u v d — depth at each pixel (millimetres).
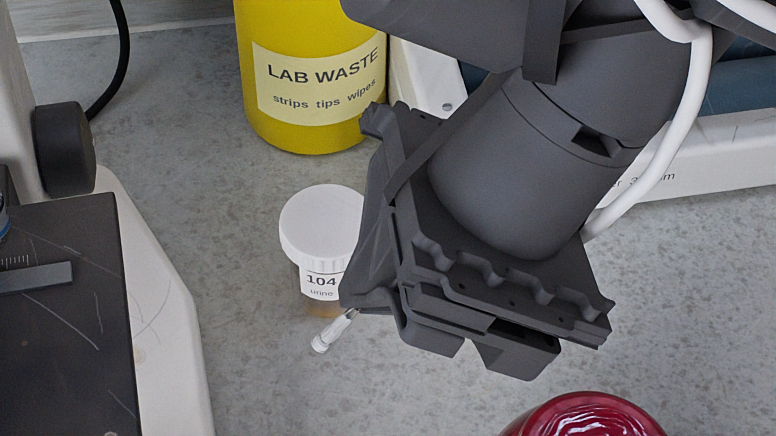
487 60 377
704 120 719
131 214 669
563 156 404
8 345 494
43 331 498
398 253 431
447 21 358
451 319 416
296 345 679
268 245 720
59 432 471
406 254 415
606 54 385
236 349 676
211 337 681
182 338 621
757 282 711
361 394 661
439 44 370
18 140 567
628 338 686
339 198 661
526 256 431
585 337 438
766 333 690
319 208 656
